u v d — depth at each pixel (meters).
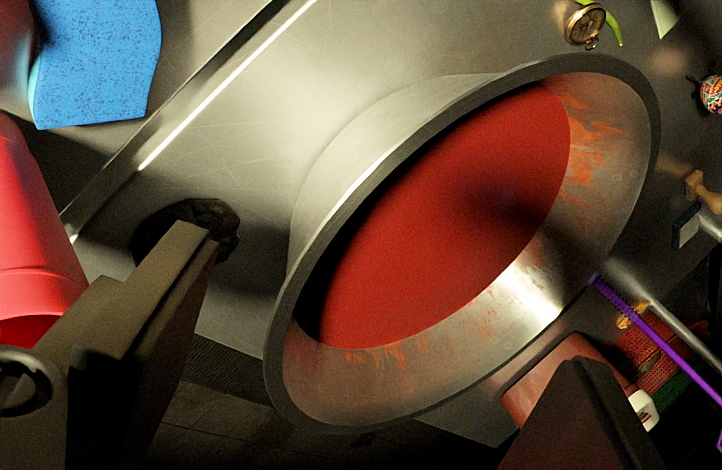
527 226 0.652
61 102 0.338
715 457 4.366
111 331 0.064
